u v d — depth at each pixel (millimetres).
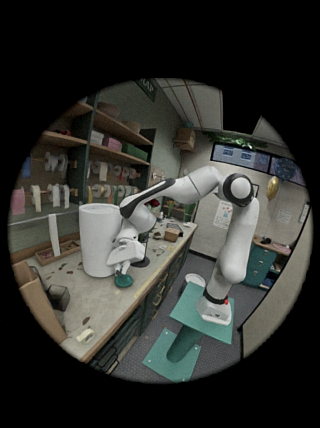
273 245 1892
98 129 775
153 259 927
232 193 372
